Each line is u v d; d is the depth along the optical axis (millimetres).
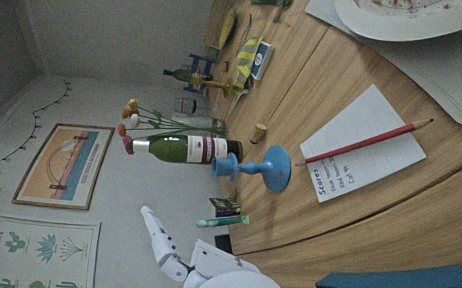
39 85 913
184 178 1022
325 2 175
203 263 108
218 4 897
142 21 1024
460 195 63
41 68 950
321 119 201
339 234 158
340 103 173
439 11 57
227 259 146
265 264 284
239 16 557
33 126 722
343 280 121
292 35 258
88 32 925
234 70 548
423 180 90
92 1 763
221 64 742
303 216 215
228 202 436
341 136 167
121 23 978
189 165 1101
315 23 204
